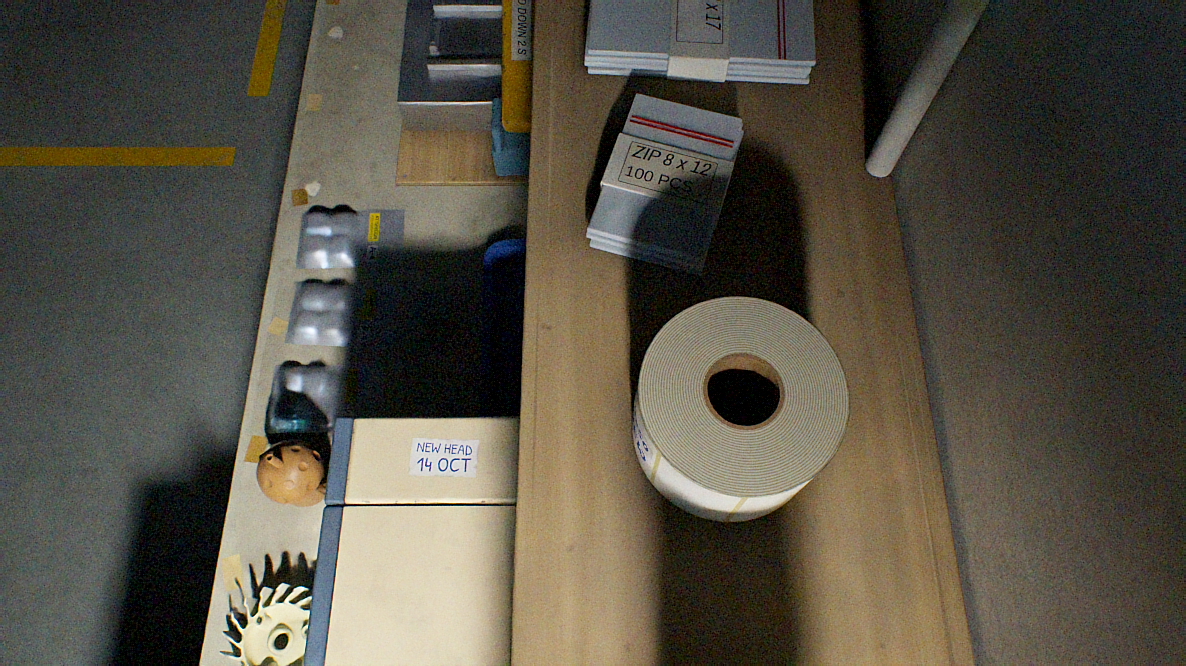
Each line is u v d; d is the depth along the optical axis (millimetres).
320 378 1140
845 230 571
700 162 567
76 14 2405
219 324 2013
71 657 1710
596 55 607
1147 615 324
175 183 2175
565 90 618
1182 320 305
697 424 437
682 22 613
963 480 487
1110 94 347
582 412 517
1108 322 349
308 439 1127
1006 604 436
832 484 500
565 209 577
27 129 2241
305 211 1271
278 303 1209
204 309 2029
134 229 2118
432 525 815
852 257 562
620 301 548
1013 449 428
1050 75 393
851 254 563
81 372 1961
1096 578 357
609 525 489
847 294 551
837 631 466
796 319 462
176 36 2374
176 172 2188
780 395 443
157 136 2234
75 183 2173
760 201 580
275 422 1123
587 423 514
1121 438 340
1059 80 385
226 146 2222
